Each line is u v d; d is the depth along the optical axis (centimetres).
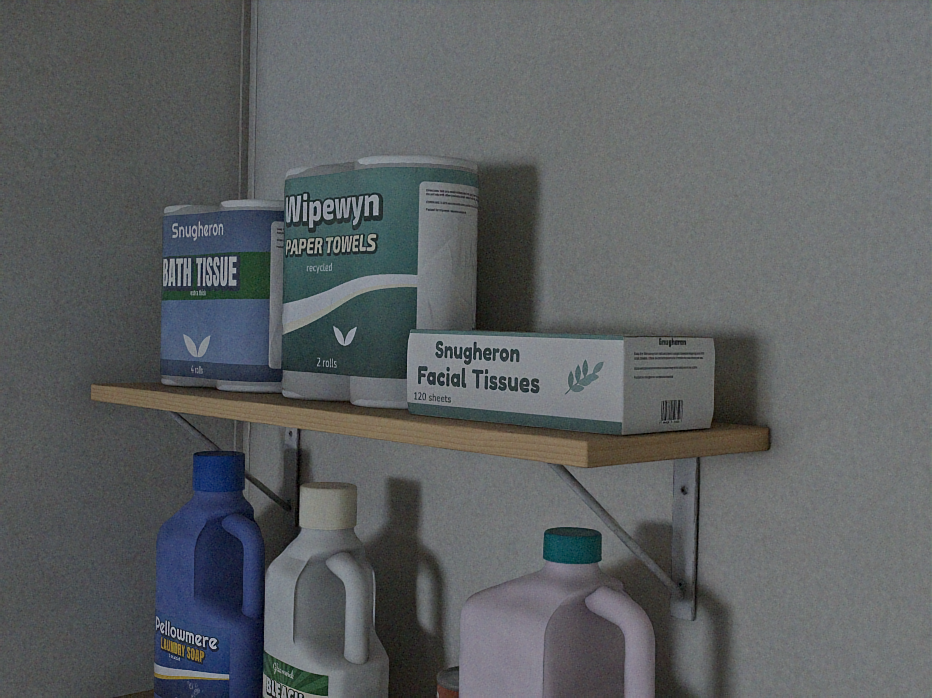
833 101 94.7
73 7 138.1
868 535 92.6
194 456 135.2
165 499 148.0
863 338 92.9
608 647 99.2
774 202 98.6
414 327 107.9
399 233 107.8
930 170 89.0
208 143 150.4
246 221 126.1
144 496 146.1
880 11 91.9
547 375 92.2
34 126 135.5
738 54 101.1
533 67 118.2
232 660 130.0
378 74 135.5
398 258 107.8
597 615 98.0
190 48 148.3
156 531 147.3
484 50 123.1
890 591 91.3
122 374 143.7
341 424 103.8
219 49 151.0
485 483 123.1
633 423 88.2
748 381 100.4
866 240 92.7
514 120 120.0
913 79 90.0
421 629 130.2
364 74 137.3
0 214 133.3
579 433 89.0
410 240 107.7
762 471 99.4
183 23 147.5
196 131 149.2
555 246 116.1
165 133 146.4
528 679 94.9
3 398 134.1
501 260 121.4
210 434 152.0
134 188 143.9
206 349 130.5
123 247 143.2
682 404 92.3
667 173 106.4
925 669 89.3
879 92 91.9
